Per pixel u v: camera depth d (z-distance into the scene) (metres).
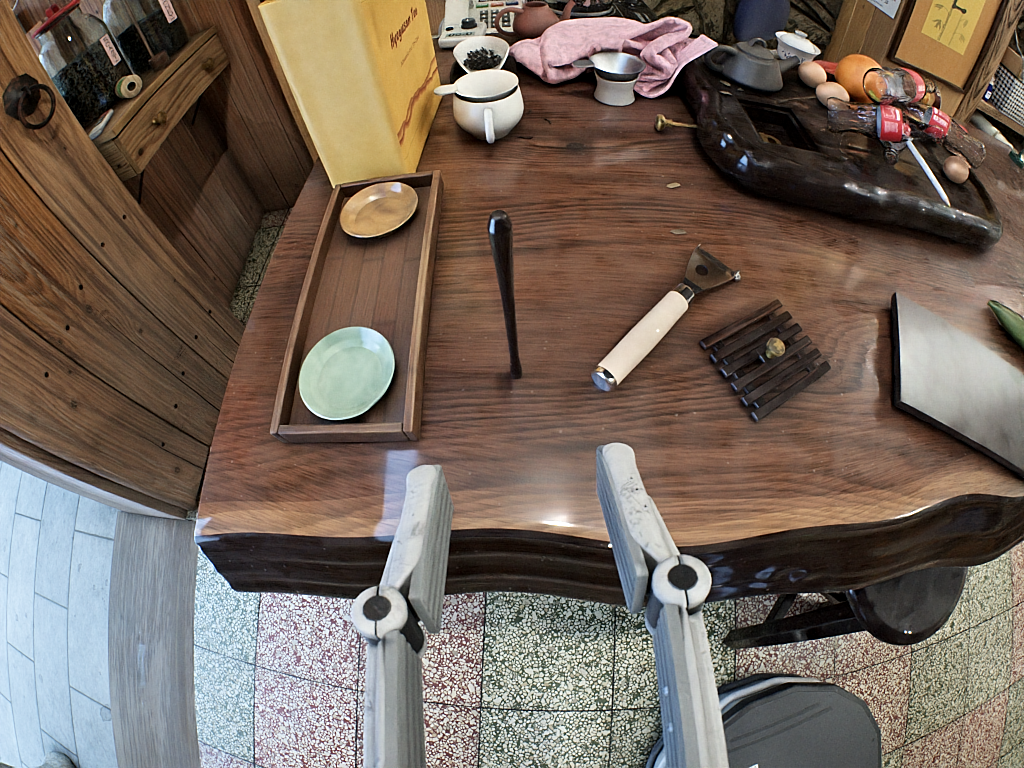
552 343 0.382
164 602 0.971
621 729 0.831
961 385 0.318
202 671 0.898
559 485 0.331
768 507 0.311
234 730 0.830
